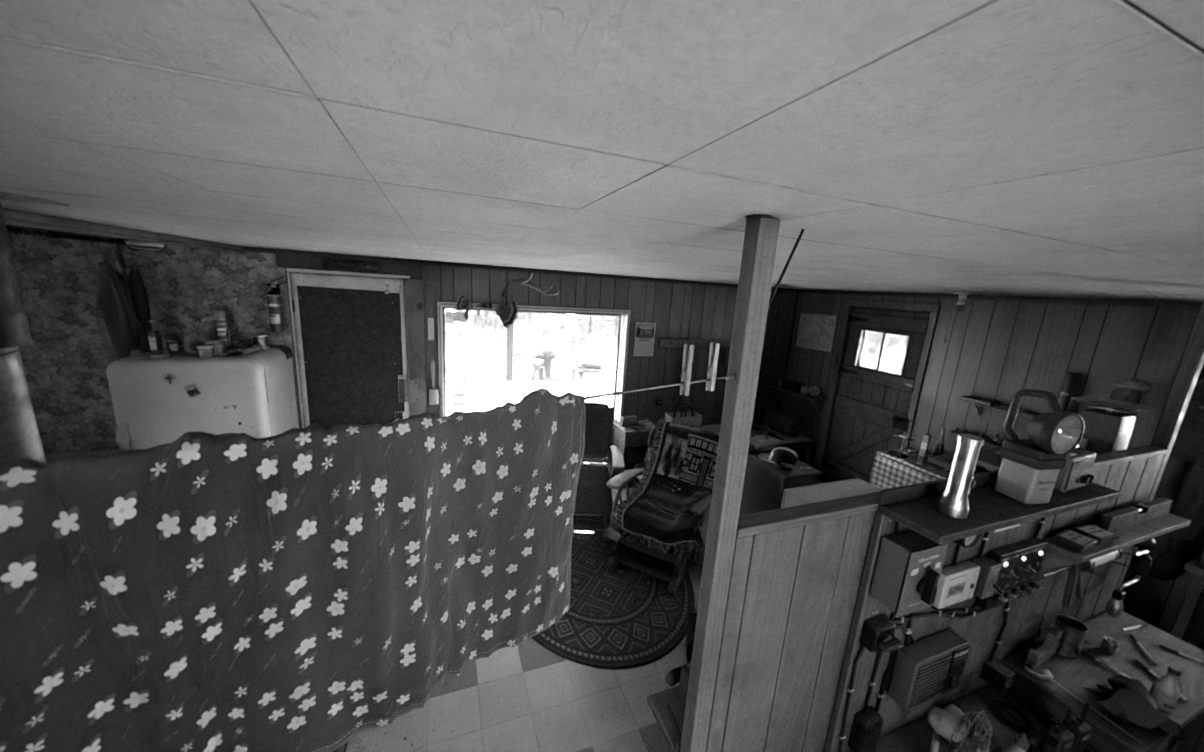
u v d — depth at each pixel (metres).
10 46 0.285
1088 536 1.324
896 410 4.003
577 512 3.471
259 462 0.325
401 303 3.540
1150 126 0.296
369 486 0.374
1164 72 0.231
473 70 0.277
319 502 0.347
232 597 0.326
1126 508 1.456
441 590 0.455
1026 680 1.351
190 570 0.302
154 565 0.290
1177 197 0.456
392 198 0.762
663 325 4.495
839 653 1.060
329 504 0.350
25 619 0.259
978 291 2.794
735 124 0.338
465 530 0.470
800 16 0.205
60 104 0.390
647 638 2.456
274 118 0.390
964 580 1.102
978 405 3.242
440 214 0.917
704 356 4.774
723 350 4.852
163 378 2.530
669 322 4.513
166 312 3.008
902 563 0.934
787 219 0.721
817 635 1.009
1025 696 1.357
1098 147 0.338
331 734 0.395
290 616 0.348
